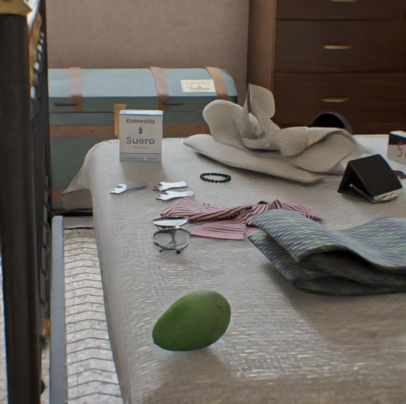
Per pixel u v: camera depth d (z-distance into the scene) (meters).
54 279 1.871
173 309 1.060
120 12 3.897
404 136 1.992
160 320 1.062
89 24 3.891
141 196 1.748
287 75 3.561
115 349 1.328
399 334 1.152
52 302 1.753
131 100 3.337
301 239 1.255
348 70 3.595
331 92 3.609
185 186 1.781
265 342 1.105
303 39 3.530
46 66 2.181
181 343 1.050
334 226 1.562
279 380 1.025
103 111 3.333
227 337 1.114
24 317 0.860
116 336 1.330
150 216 1.623
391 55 3.605
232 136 2.061
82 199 2.304
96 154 2.108
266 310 1.219
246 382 1.019
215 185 1.802
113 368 2.206
